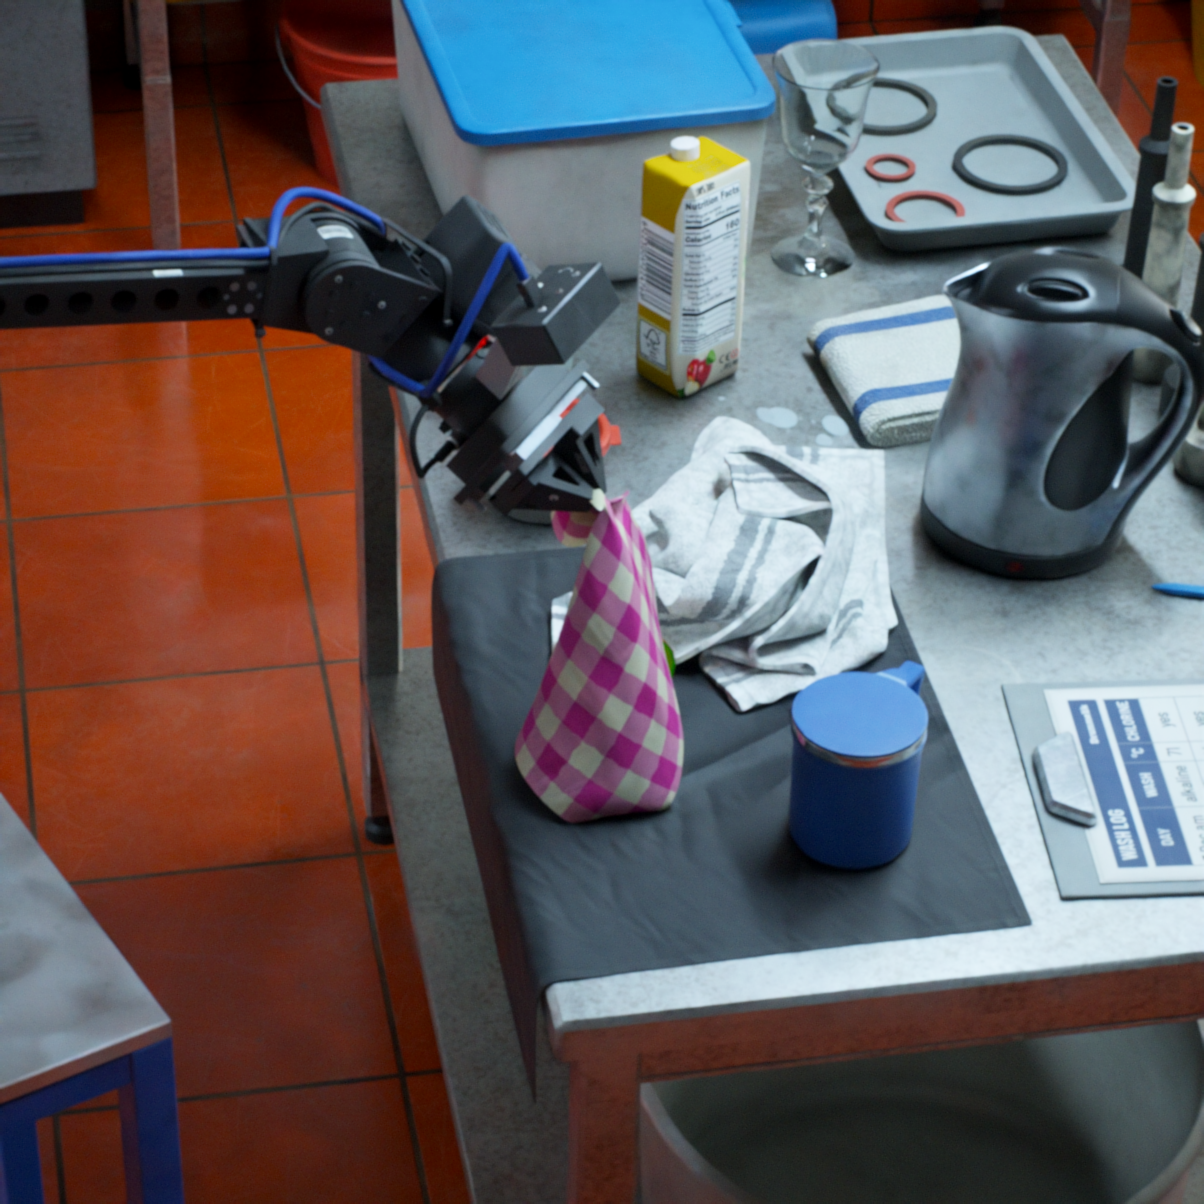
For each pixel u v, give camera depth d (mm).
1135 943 2172
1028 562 2475
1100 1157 2863
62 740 3682
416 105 2931
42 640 3824
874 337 2693
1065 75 3124
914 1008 2146
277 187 4657
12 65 4345
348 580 3928
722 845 2240
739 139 2748
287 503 4050
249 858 3533
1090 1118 2859
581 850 2232
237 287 2098
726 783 2291
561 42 2813
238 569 3941
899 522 2543
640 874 2214
